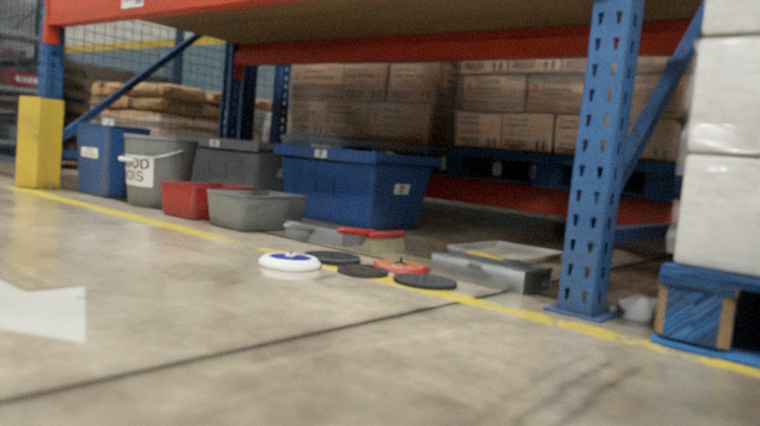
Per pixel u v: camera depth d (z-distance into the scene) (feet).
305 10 8.367
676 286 3.686
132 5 7.770
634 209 8.440
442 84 10.346
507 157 9.297
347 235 6.498
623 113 4.236
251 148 9.316
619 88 4.146
